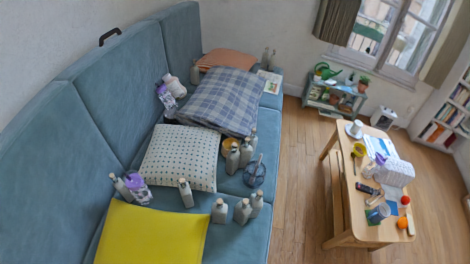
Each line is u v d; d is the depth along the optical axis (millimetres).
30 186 364
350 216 828
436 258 947
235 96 1077
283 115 1860
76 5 516
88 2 569
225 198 805
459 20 782
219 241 684
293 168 1469
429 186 1435
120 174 833
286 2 1391
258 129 1080
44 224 407
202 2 1511
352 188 924
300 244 1095
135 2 874
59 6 438
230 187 839
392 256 1014
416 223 1177
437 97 1441
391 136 1861
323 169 1487
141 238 546
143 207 669
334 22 1294
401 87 1650
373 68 1620
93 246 589
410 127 1902
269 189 850
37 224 378
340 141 1144
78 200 572
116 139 776
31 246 340
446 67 1148
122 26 857
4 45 282
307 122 1832
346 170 998
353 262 1010
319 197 1321
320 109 1986
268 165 930
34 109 380
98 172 680
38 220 384
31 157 367
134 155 935
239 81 1183
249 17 1563
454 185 1458
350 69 1706
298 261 1024
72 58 612
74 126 530
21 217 321
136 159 883
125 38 704
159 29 908
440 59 1124
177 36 1122
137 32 759
